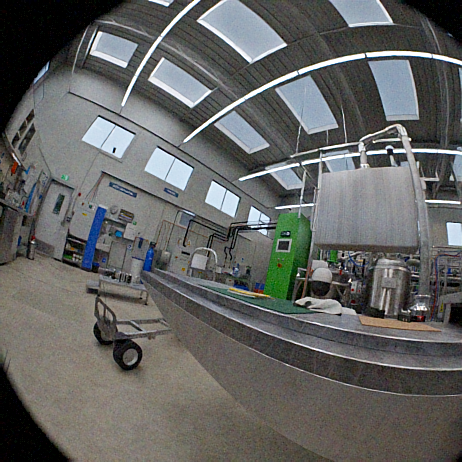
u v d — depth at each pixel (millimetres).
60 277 1768
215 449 471
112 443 207
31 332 357
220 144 7101
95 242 3412
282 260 3233
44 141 1451
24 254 1230
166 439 429
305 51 2441
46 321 639
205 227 7012
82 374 516
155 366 1110
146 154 4734
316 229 1028
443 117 2190
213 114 5281
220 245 7660
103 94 2626
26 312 439
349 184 961
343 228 926
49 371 278
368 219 847
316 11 1034
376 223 815
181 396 862
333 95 3699
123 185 4303
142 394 705
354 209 910
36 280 1016
